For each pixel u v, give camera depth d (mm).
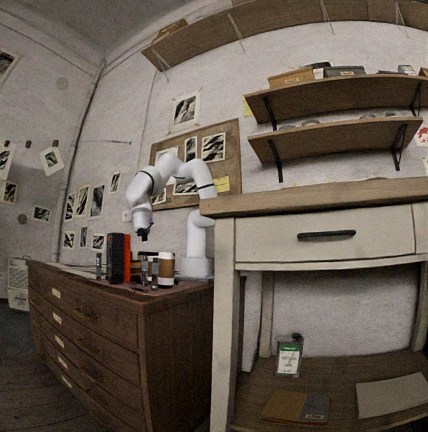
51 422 327
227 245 472
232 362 418
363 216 344
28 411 311
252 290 1002
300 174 992
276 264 420
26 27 1258
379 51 795
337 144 828
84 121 2478
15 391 382
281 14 1062
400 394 252
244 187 1132
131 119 1827
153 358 399
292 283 915
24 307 1358
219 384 406
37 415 321
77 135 2346
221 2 1675
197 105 1428
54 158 1506
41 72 1783
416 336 481
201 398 546
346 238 355
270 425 356
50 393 514
